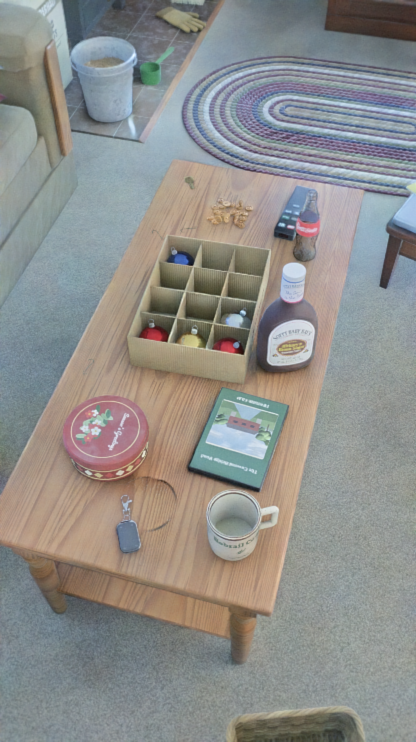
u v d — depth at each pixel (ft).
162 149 8.513
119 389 4.491
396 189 7.994
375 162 8.318
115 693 4.688
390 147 8.503
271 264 5.211
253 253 4.952
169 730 4.549
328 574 5.202
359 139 8.603
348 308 6.880
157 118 8.918
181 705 4.642
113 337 4.763
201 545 3.833
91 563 3.770
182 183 5.811
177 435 4.275
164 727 4.560
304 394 4.469
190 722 4.579
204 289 4.980
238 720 4.202
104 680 4.741
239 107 9.036
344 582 5.165
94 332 4.791
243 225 5.460
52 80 6.648
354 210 5.599
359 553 5.305
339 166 8.261
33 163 6.904
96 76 8.204
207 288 4.966
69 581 4.691
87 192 7.995
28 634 4.929
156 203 5.649
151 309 4.886
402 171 8.199
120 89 8.489
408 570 5.223
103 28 10.318
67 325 6.732
